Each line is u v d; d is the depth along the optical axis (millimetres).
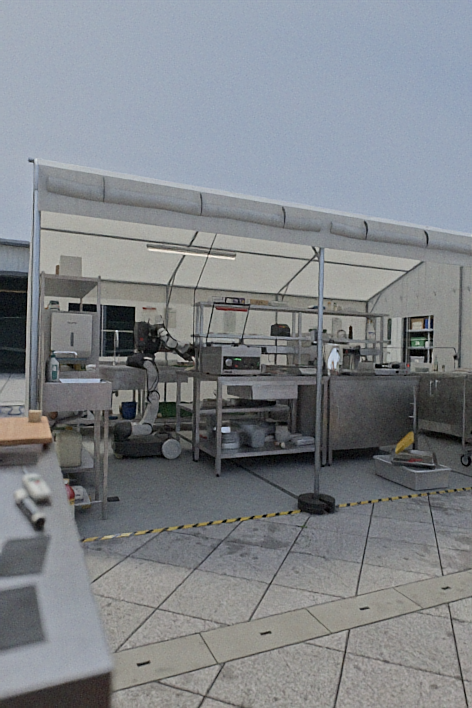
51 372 2967
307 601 2115
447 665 1698
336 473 4399
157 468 4439
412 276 7697
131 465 4533
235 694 1530
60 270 3761
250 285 7532
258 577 2332
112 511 3229
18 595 444
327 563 2505
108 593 2149
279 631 1882
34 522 613
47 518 650
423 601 2137
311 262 7091
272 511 3301
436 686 1588
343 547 2718
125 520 3064
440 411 6157
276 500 3550
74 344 3601
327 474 4355
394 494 3771
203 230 2982
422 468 4297
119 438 4845
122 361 6797
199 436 5003
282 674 1630
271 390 4400
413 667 1686
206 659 1702
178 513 3218
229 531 2923
